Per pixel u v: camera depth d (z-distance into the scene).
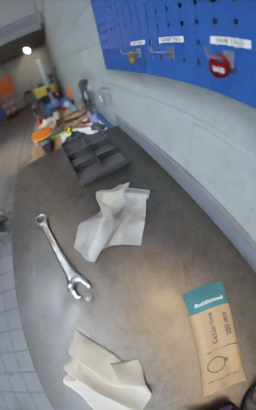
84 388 0.211
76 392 0.206
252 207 0.297
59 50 1.616
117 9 0.262
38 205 0.571
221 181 0.361
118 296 0.352
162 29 0.216
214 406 0.149
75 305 0.347
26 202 0.593
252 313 0.269
